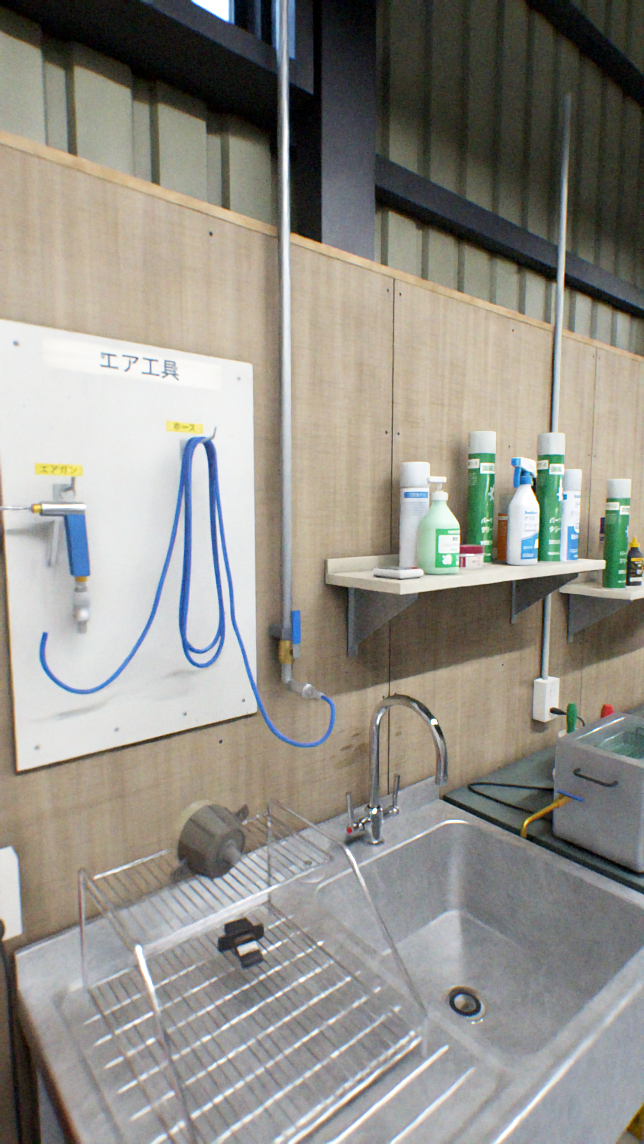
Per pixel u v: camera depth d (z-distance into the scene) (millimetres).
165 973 939
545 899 1297
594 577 2002
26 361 881
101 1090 788
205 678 1111
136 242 979
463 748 1645
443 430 1486
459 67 1656
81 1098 770
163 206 1001
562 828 1353
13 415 876
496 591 1681
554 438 1483
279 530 1202
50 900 979
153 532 1025
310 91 1163
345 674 1347
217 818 901
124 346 968
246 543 1142
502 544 1543
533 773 1724
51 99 1034
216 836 875
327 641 1306
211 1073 811
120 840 1046
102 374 950
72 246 918
